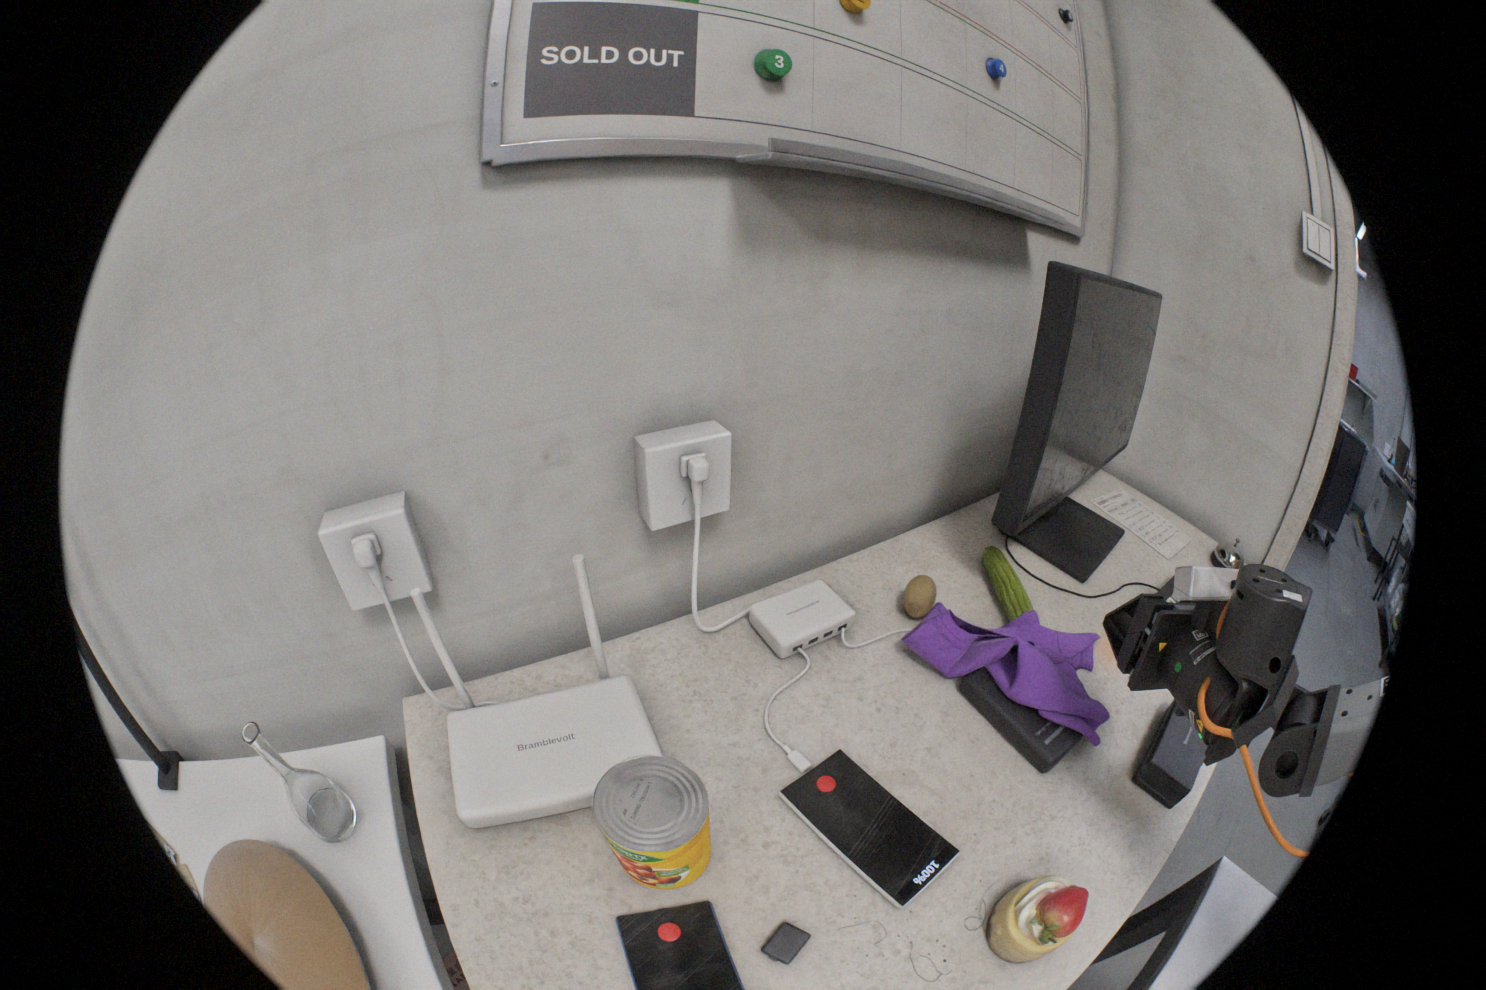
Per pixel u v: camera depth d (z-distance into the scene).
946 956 0.238
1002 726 0.422
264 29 0.098
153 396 0.193
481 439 0.398
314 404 0.304
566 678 0.491
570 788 0.350
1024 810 0.347
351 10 0.152
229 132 0.145
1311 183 0.250
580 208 0.352
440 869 0.283
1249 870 0.459
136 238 0.114
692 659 0.525
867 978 0.232
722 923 0.282
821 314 0.513
